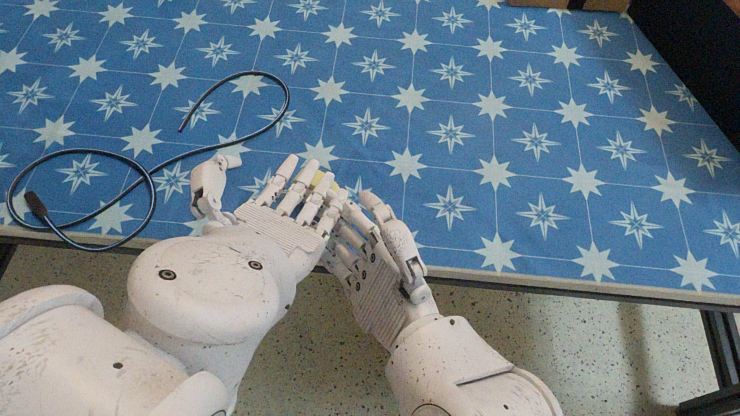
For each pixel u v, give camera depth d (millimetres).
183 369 248
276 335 1278
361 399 1208
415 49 723
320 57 708
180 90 667
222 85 674
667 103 689
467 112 667
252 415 1181
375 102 669
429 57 716
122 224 564
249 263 289
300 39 724
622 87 701
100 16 732
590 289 560
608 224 588
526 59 721
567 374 1257
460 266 554
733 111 643
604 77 709
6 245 1146
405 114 661
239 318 249
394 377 384
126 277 1341
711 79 663
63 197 579
